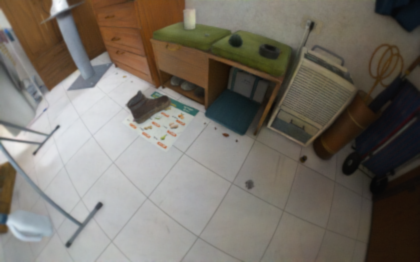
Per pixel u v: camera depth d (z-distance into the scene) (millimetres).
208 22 902
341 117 581
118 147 752
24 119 602
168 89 1089
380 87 472
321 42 591
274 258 426
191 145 793
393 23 243
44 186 495
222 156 758
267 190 641
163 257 428
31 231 224
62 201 482
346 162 669
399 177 356
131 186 621
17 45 631
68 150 692
